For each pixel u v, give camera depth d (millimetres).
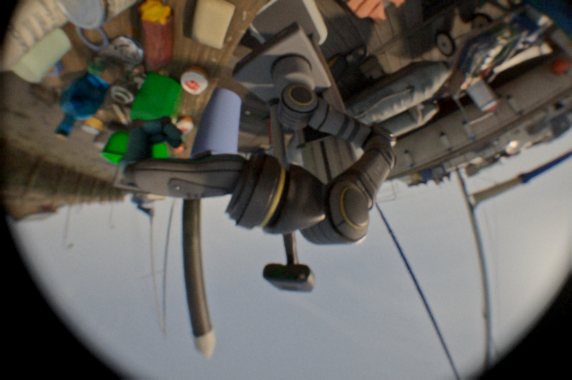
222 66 299
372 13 760
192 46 231
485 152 1704
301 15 638
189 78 257
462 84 881
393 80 944
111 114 310
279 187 88
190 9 168
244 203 74
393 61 1287
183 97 356
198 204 2155
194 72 262
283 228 77
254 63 391
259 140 2742
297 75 356
